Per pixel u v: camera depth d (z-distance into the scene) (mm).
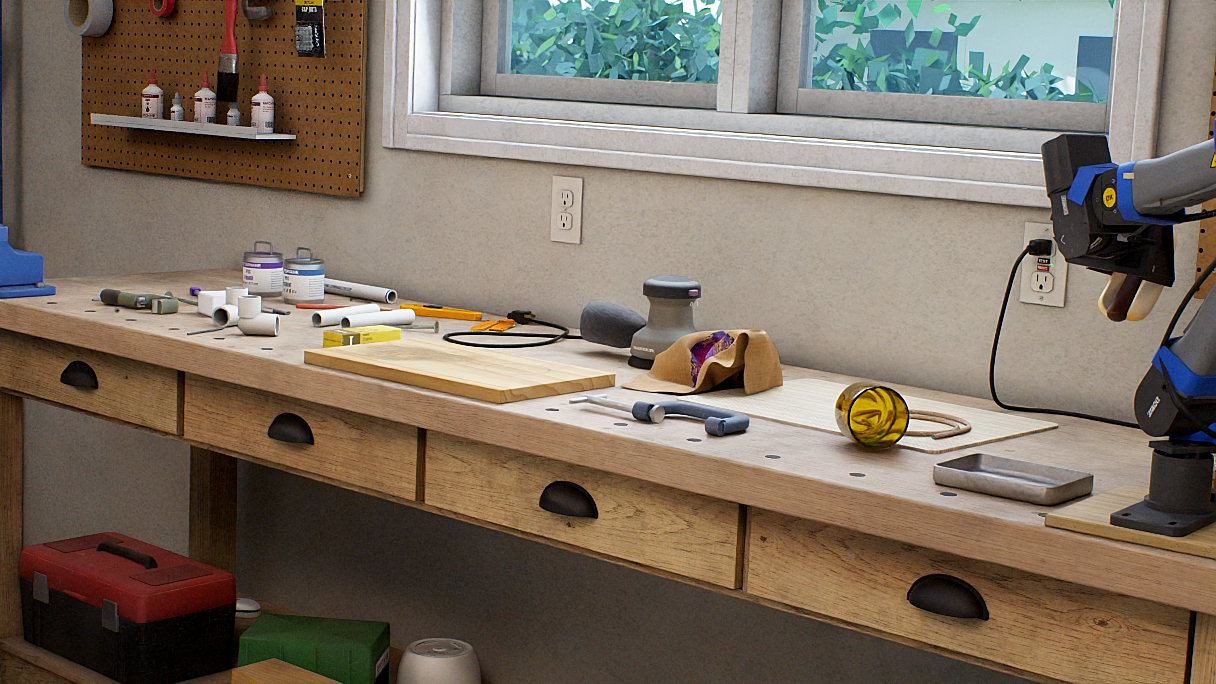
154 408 3033
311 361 2693
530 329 3149
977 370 2686
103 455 4237
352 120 3527
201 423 2949
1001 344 2656
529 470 2463
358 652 3101
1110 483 2122
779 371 2633
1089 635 1930
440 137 3379
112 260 4149
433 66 3466
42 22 4262
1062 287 2579
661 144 3036
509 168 3290
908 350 2762
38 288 3289
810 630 2926
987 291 2664
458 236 3392
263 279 3399
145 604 3169
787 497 2109
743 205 2947
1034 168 2586
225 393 2900
